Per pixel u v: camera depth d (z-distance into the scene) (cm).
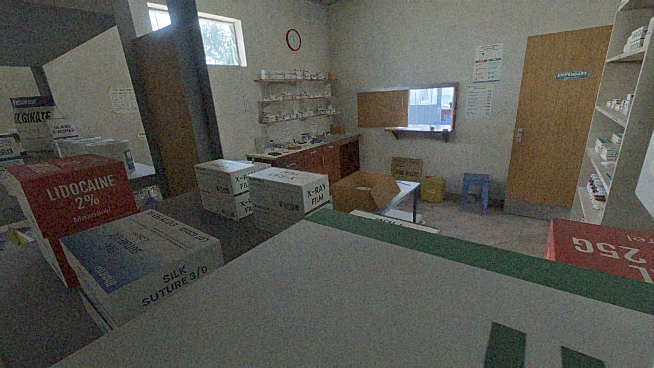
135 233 22.4
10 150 75.6
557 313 6.7
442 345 6.0
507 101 334.1
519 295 7.3
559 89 287.0
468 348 5.9
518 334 6.2
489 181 338.0
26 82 199.7
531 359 5.6
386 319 6.8
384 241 10.3
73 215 27.8
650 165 100.9
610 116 147.8
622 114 144.3
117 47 238.3
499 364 5.5
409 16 372.3
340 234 11.0
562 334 6.1
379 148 454.6
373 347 6.1
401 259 9.2
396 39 390.6
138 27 248.2
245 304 7.6
